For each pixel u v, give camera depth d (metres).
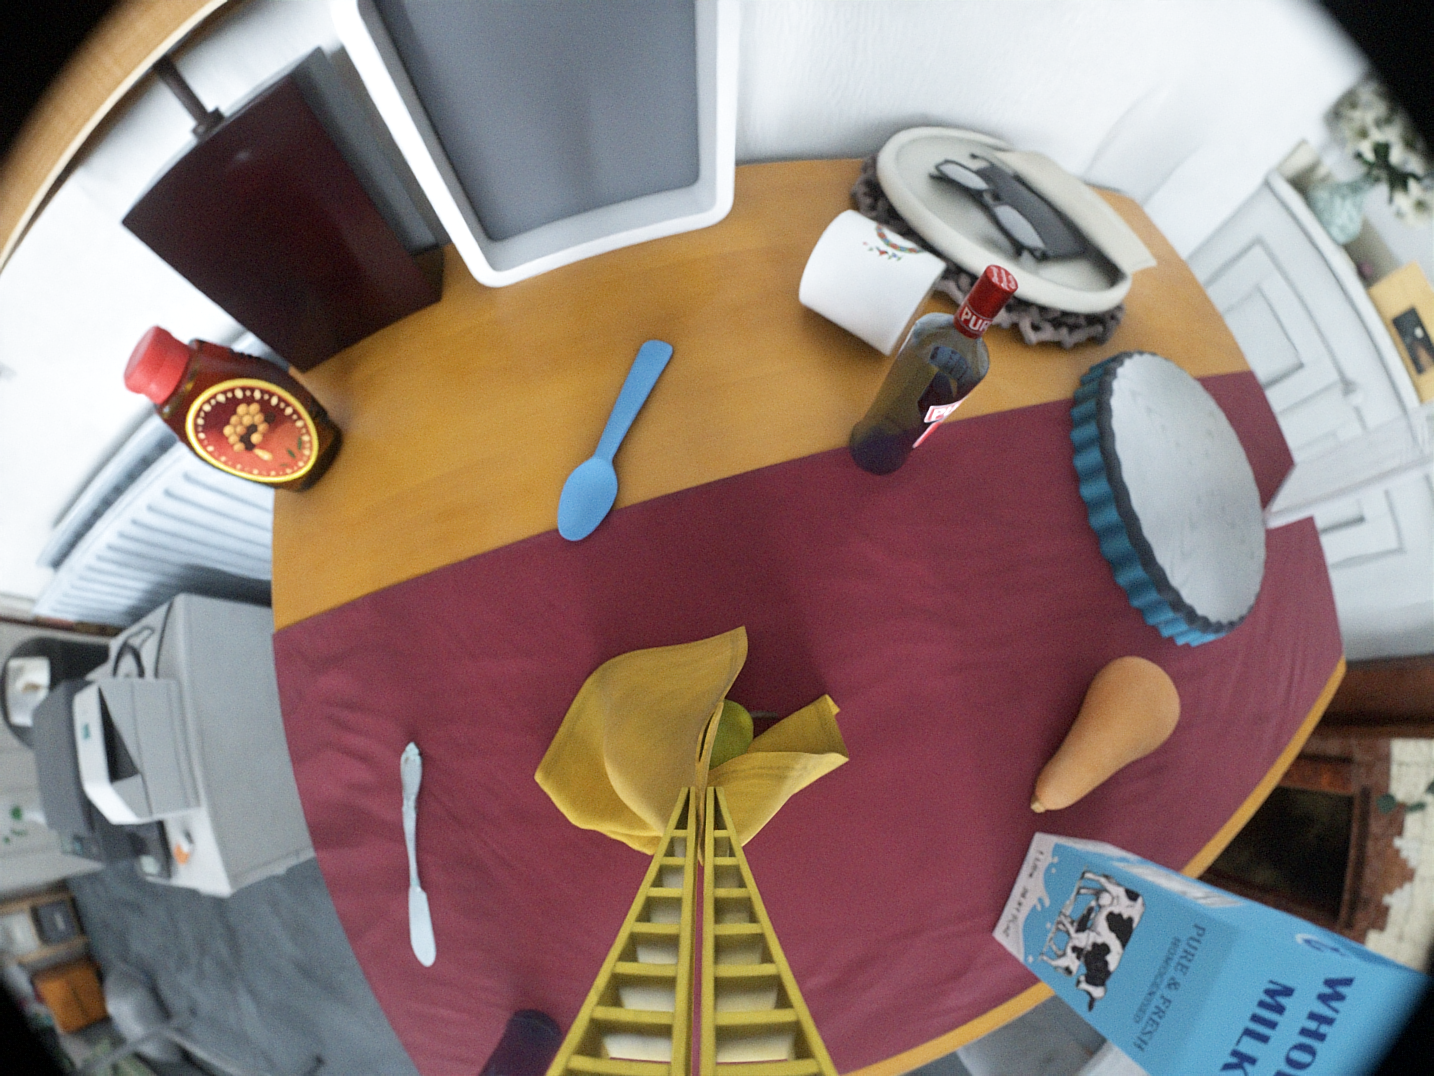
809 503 0.269
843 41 0.236
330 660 0.246
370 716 0.240
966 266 0.274
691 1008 0.053
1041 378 0.295
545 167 0.252
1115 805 0.228
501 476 0.273
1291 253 0.307
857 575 0.261
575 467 0.274
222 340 0.287
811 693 0.247
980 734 0.242
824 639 0.253
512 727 0.241
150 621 0.347
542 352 0.292
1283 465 0.293
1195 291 0.345
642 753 0.158
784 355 0.292
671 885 0.077
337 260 0.218
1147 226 0.369
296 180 0.146
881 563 0.262
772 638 0.253
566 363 0.290
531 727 0.242
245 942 0.728
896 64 0.259
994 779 0.236
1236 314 0.505
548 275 0.309
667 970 0.052
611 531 0.265
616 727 0.190
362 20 0.079
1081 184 0.264
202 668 0.368
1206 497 0.239
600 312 0.300
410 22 0.107
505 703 0.244
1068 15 0.162
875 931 0.217
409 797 0.224
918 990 0.206
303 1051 0.640
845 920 0.219
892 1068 0.191
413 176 0.263
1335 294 0.251
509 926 0.215
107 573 0.281
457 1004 0.198
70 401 0.170
